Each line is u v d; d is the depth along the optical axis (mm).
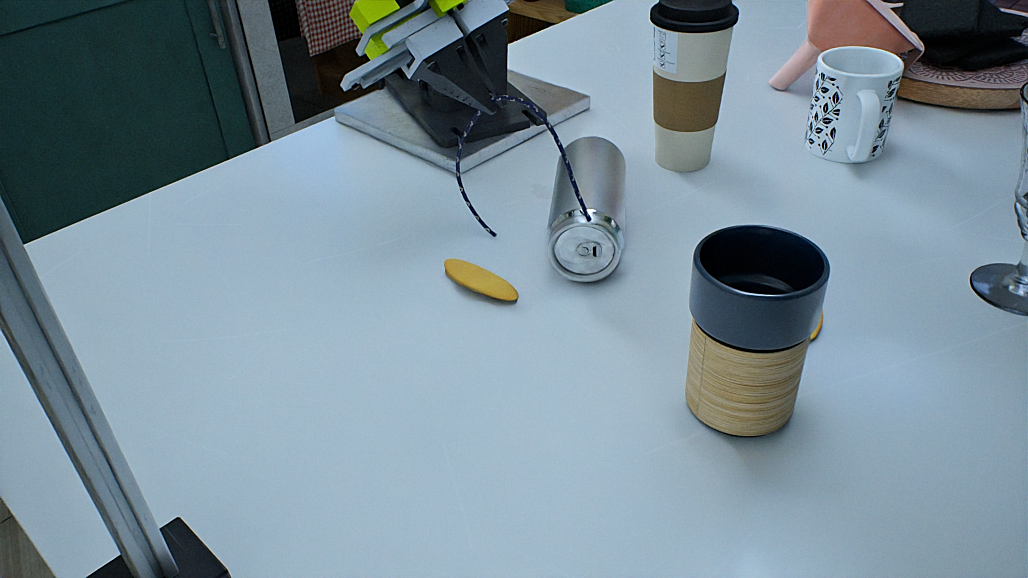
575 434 569
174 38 1745
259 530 516
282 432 583
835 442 552
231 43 1861
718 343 518
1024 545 482
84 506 537
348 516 521
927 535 490
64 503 540
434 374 624
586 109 992
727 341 508
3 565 1347
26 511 536
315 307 699
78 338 680
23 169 1623
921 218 767
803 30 1172
